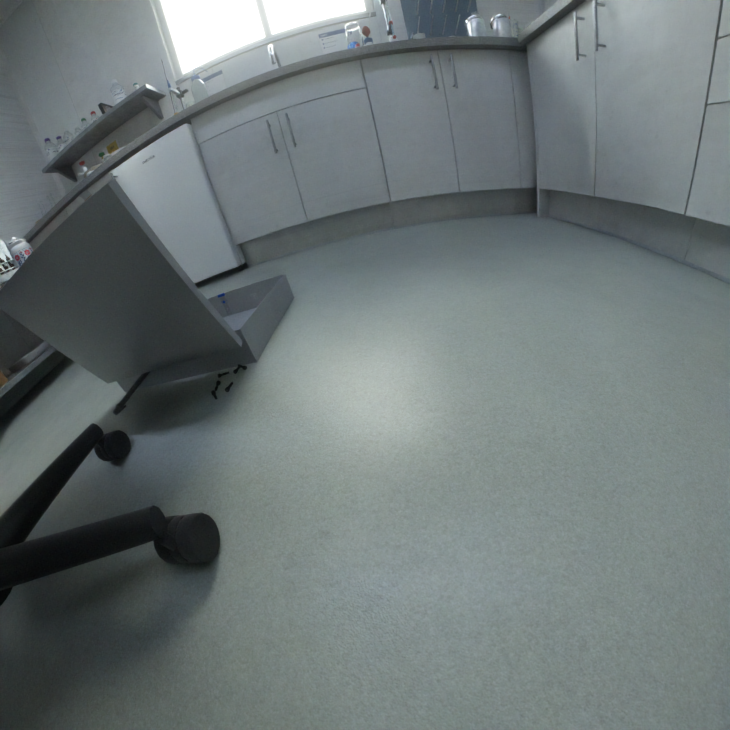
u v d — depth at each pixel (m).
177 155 0.898
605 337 0.336
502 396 0.303
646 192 0.500
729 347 0.237
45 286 0.252
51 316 0.301
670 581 0.106
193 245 1.193
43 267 0.227
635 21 0.254
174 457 0.334
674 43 0.216
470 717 0.090
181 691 0.111
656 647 0.081
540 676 0.098
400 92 0.847
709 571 0.095
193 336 0.406
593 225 0.842
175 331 0.390
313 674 0.127
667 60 0.251
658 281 0.437
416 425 0.300
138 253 0.259
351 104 0.879
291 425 0.342
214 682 0.120
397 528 0.213
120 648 0.132
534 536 0.176
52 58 0.644
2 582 0.097
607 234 0.781
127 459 0.348
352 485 0.257
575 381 0.289
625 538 0.145
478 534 0.192
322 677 0.125
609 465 0.197
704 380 0.218
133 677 0.114
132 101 0.918
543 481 0.210
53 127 0.929
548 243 0.745
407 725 0.093
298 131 0.943
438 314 0.488
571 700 0.080
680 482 0.154
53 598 0.160
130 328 0.366
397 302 0.564
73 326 0.333
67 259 0.232
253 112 0.860
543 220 1.057
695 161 0.320
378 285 0.669
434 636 0.139
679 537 0.124
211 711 0.102
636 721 0.056
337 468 0.276
